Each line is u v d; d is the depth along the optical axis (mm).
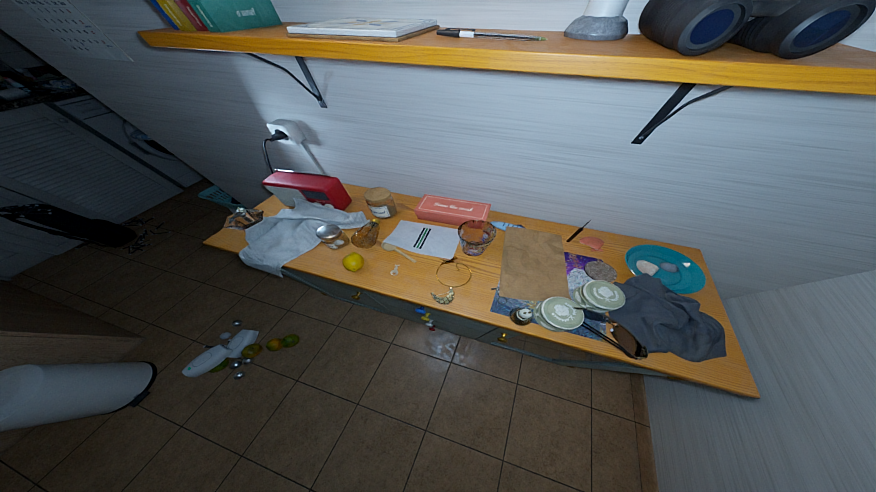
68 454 904
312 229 610
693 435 752
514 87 401
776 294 682
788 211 462
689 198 498
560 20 313
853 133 331
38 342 887
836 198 415
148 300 1343
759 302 715
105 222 1556
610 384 1057
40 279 1440
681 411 815
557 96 395
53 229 1506
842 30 178
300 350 1158
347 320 1261
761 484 573
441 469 874
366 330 1224
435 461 888
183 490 839
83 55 622
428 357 1135
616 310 486
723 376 409
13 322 902
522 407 1001
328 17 386
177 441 929
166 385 1058
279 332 1218
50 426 961
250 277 1447
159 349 1163
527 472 868
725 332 460
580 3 294
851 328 530
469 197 707
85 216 1600
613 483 848
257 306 1317
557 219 683
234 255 1564
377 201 602
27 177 1362
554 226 662
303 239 618
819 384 544
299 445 920
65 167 1465
